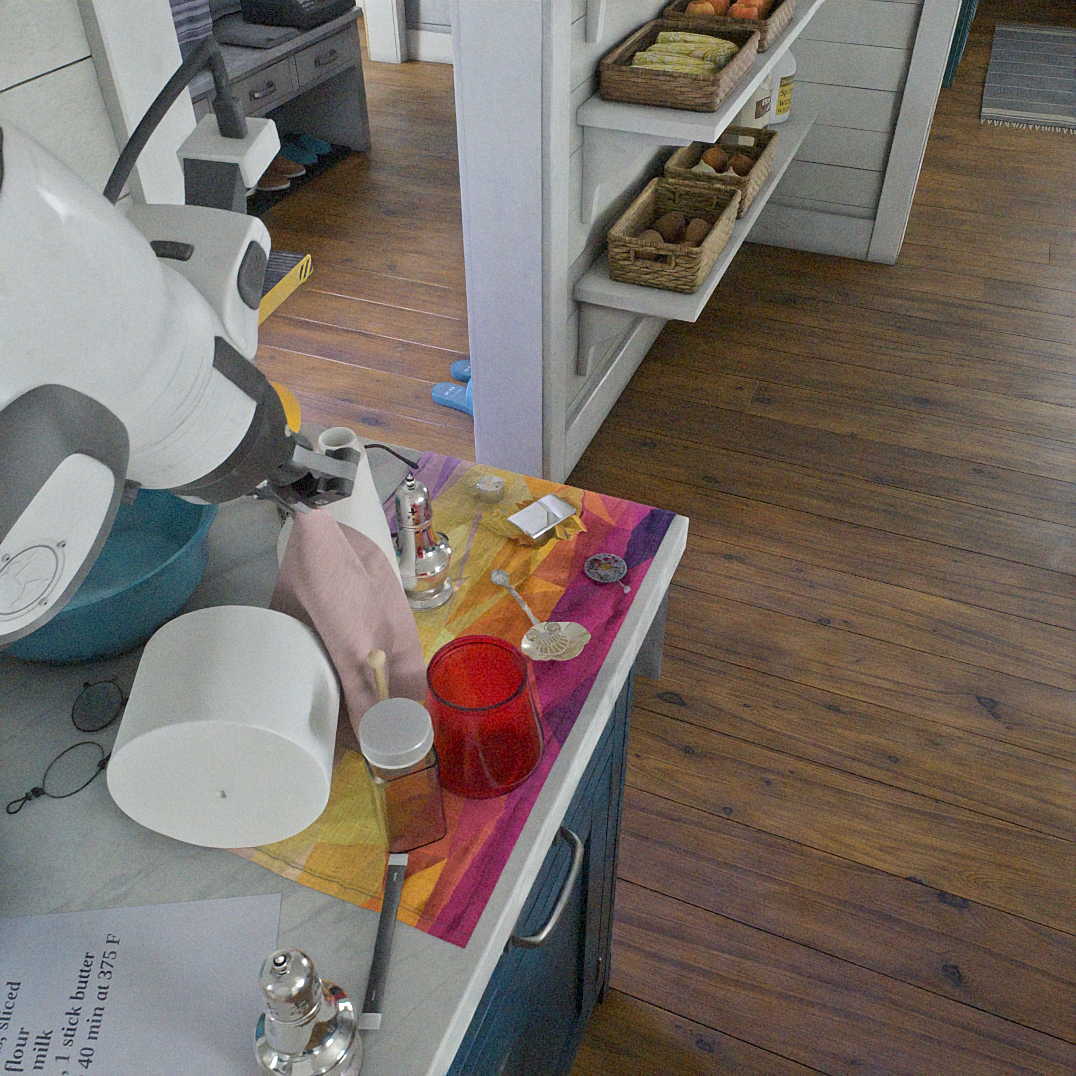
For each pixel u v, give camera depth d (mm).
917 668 1994
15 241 292
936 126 4341
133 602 743
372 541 699
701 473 2481
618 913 1606
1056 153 4091
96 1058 563
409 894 637
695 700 1936
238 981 595
